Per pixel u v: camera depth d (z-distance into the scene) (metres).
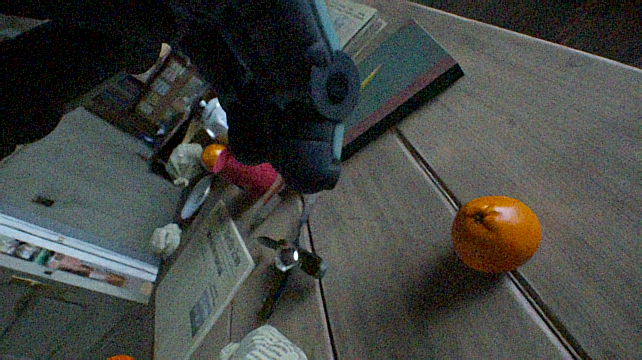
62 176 2.298
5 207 1.861
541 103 0.270
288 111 0.061
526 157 0.255
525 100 0.283
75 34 0.073
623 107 0.222
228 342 0.418
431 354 0.228
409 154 0.357
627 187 0.197
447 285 0.246
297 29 0.051
